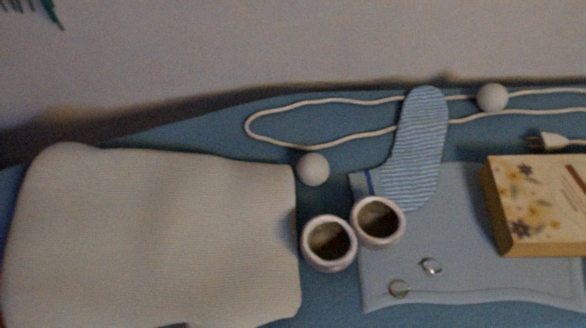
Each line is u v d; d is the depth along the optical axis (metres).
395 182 0.588
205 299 0.493
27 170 0.588
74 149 0.561
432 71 0.747
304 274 0.528
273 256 0.527
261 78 0.736
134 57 0.686
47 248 0.506
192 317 0.481
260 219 0.545
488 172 0.570
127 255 0.520
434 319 0.506
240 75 0.728
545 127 0.649
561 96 0.680
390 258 0.540
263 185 0.553
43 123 0.790
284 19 0.648
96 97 0.748
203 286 0.503
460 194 0.588
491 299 0.518
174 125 0.632
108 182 0.555
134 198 0.551
